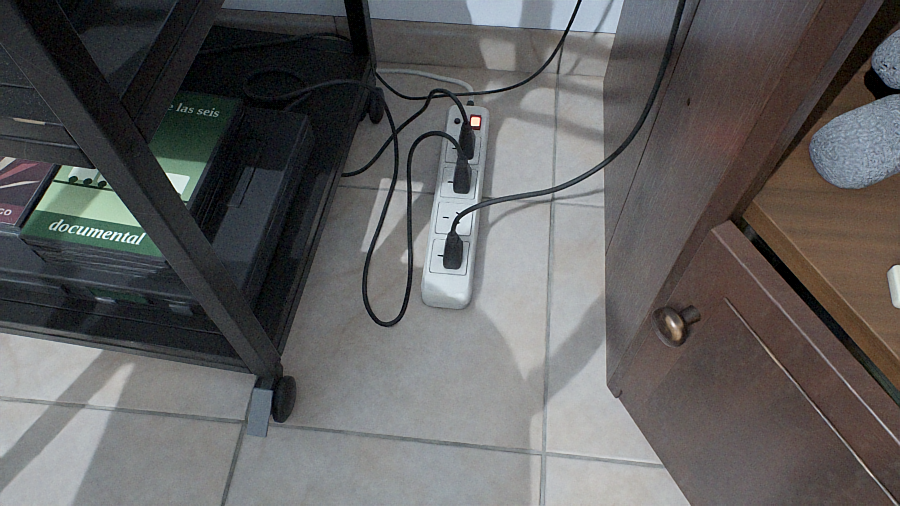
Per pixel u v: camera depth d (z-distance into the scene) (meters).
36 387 0.716
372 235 0.808
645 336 0.572
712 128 0.419
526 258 0.788
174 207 0.414
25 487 0.663
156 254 0.567
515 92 0.924
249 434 0.647
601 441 0.677
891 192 0.402
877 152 0.368
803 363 0.370
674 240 0.485
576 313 0.750
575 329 0.740
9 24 0.281
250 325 0.563
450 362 0.723
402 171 0.857
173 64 0.391
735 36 0.392
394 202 0.832
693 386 0.491
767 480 0.452
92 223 0.585
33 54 0.295
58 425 0.695
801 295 0.563
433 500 0.651
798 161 0.415
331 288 0.771
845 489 0.380
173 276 0.589
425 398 0.703
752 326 0.399
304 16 0.900
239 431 0.688
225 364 0.633
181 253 0.441
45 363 0.730
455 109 0.863
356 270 0.783
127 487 0.662
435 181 0.848
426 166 0.860
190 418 0.697
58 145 0.356
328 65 0.809
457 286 0.731
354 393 0.707
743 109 0.368
